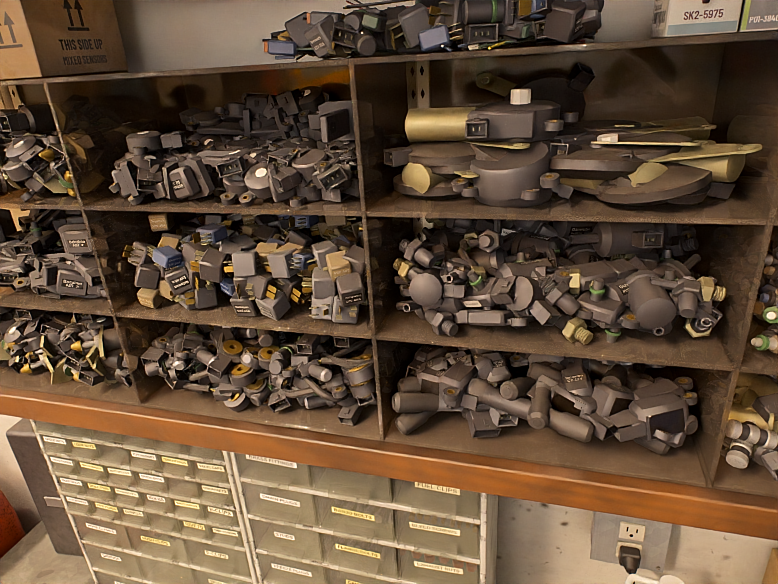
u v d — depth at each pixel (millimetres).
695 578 868
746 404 550
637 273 513
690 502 527
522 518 918
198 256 622
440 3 452
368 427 653
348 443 628
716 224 650
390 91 694
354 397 631
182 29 738
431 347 697
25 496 1332
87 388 772
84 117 755
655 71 604
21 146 630
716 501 520
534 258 599
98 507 1005
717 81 592
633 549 811
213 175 582
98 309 746
